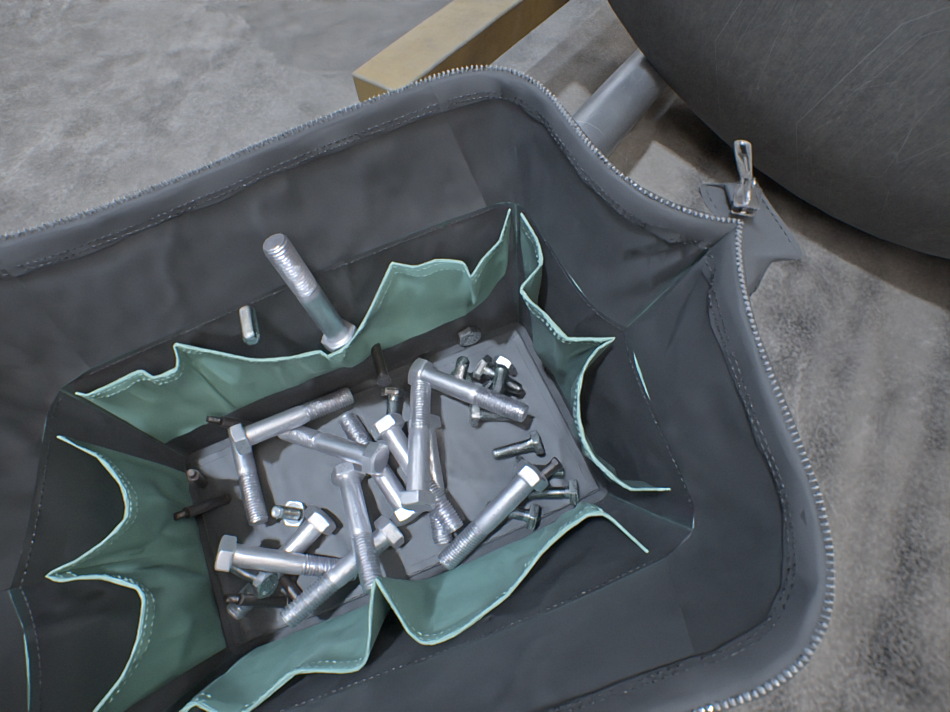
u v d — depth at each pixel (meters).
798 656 0.147
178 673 0.276
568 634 0.202
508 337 0.445
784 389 0.428
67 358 0.268
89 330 0.262
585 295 0.299
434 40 0.397
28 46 0.652
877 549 0.368
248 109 0.589
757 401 0.189
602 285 0.280
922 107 0.327
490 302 0.419
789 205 0.521
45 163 0.556
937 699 0.327
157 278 0.258
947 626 0.346
